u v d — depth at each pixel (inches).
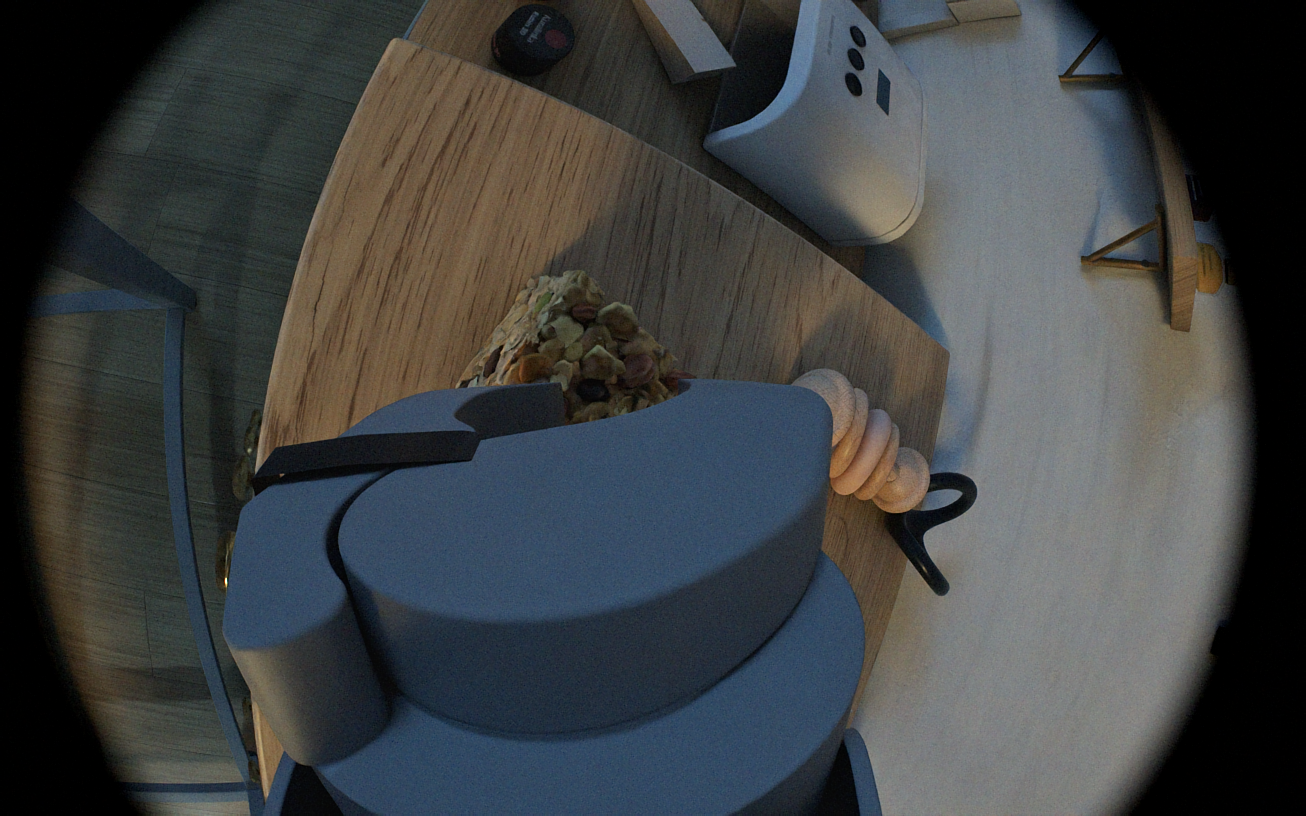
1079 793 9.82
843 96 12.04
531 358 6.28
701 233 9.30
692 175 9.00
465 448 2.70
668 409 3.26
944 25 16.60
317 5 27.31
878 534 14.63
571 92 11.43
